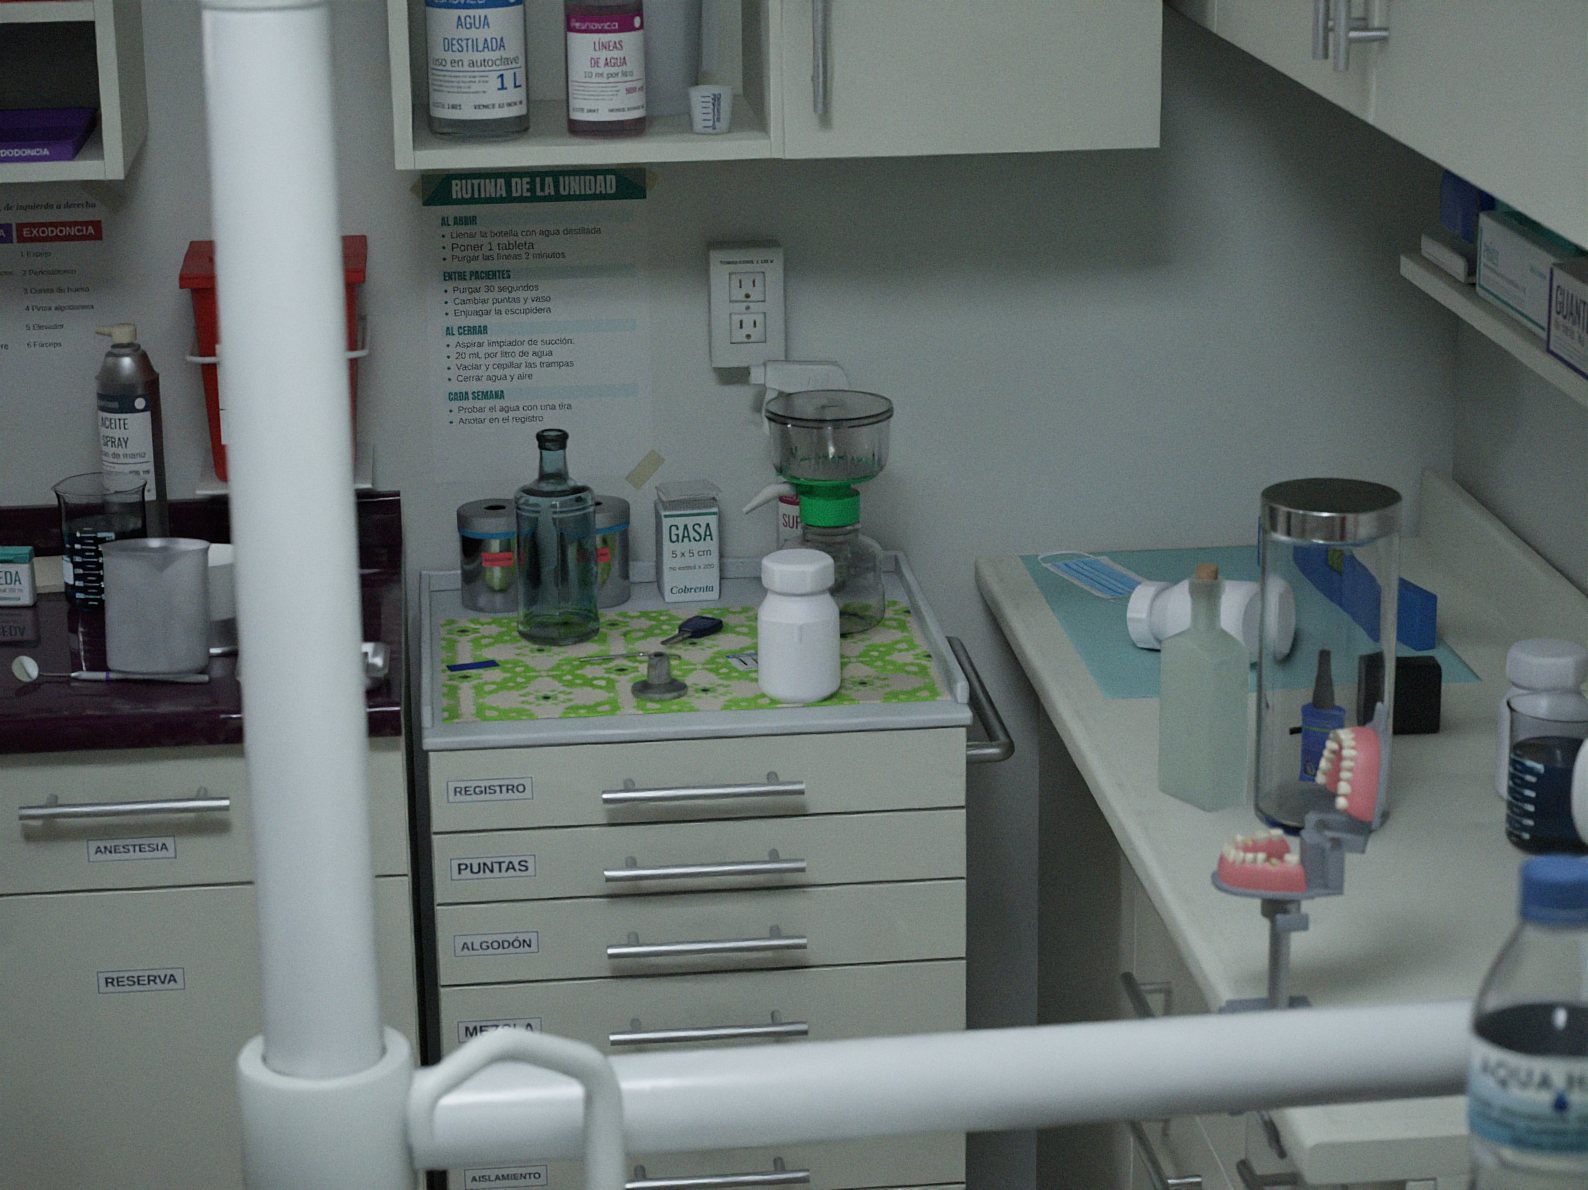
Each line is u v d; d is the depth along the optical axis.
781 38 2.956
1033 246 3.326
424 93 3.216
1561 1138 1.218
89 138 3.050
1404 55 2.385
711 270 3.255
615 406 3.326
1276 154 3.325
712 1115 1.774
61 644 3.017
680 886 2.981
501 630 3.199
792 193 3.287
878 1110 1.785
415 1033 2.955
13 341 3.249
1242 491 3.417
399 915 2.923
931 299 3.330
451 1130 1.758
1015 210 3.314
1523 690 2.668
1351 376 3.395
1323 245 3.355
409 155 2.957
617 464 3.343
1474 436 3.353
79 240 3.229
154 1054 2.936
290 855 1.702
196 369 3.275
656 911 2.985
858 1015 3.032
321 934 1.714
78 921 2.895
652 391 3.327
